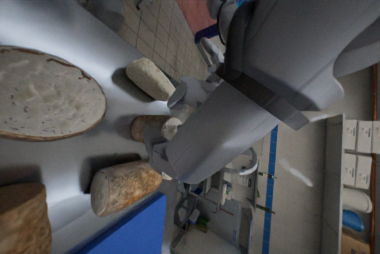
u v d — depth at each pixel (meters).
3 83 0.056
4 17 0.095
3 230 0.072
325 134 1.512
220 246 1.896
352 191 1.222
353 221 1.172
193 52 1.991
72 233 0.145
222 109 0.050
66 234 0.140
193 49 1.983
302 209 1.546
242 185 1.979
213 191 2.234
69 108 0.077
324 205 1.422
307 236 1.491
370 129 1.158
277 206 1.691
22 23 0.103
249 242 1.591
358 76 1.418
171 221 0.352
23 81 0.061
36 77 0.065
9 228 0.074
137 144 0.220
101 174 0.143
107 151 0.174
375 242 1.218
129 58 0.193
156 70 0.176
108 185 0.129
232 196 2.045
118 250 0.189
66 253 0.141
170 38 1.431
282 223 1.639
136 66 0.158
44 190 0.098
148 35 1.137
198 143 0.053
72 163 0.140
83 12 0.138
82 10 0.137
